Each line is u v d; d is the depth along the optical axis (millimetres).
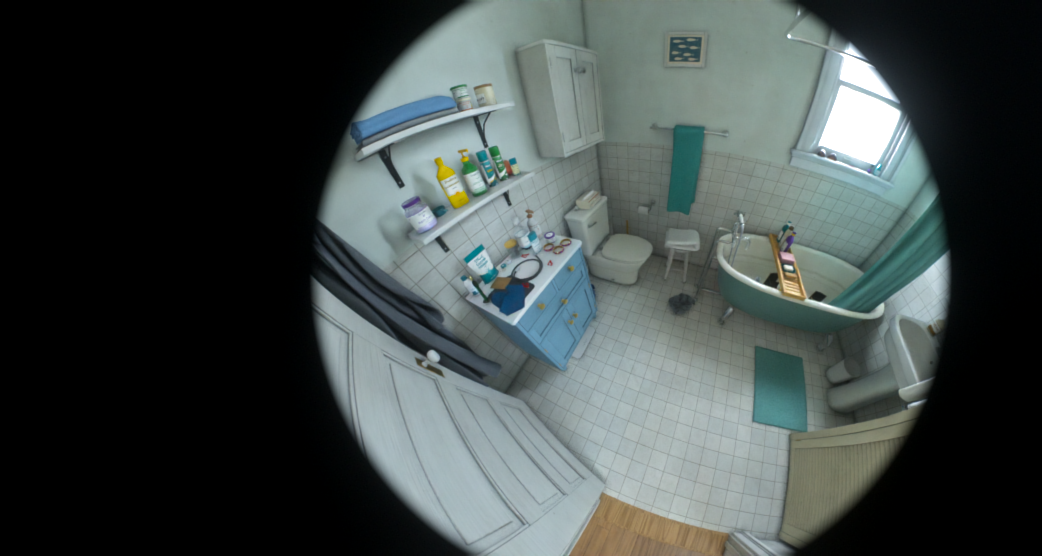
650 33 902
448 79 491
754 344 1530
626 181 1798
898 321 683
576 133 1086
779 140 1101
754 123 1097
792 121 982
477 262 839
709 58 916
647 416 1213
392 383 342
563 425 1170
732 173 1401
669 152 1470
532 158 1057
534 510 372
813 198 1250
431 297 716
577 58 834
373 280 433
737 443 1051
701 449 1051
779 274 1231
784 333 1575
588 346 1578
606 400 1290
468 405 614
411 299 547
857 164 950
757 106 1015
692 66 975
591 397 1304
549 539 299
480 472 371
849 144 911
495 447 527
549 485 556
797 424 1059
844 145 933
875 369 976
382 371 326
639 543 700
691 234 1728
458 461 338
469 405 620
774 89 900
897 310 914
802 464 801
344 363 228
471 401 659
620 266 1740
